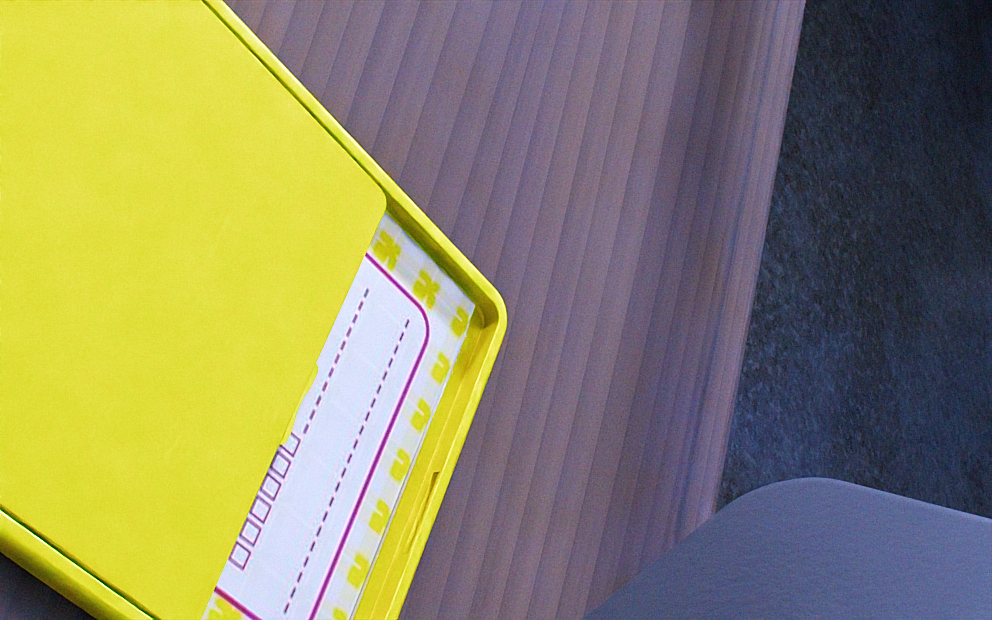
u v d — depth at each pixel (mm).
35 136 136
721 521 88
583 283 202
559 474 192
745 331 232
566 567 190
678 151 224
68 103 139
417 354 172
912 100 2452
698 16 235
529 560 185
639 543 203
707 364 222
